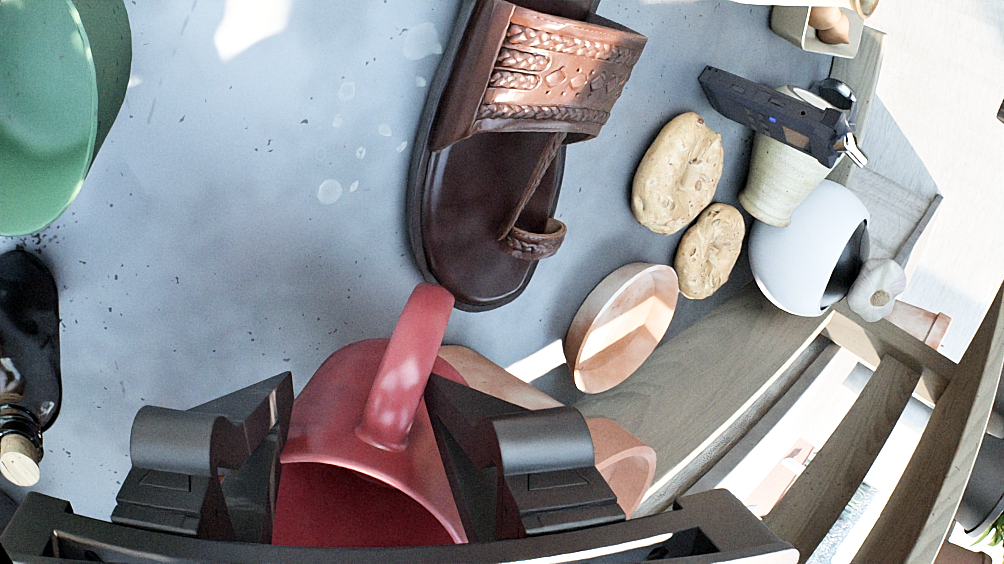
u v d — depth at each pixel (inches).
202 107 7.54
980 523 11.65
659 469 17.47
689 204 16.85
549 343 16.90
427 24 9.69
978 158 39.51
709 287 20.27
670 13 13.99
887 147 47.07
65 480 7.44
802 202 20.94
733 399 20.30
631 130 15.02
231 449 3.98
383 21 9.08
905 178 46.35
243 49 7.62
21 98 5.03
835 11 17.67
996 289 40.37
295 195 9.40
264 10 7.57
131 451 3.25
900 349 22.80
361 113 9.62
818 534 15.34
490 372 12.78
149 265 7.84
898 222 40.16
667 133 15.34
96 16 4.11
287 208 9.39
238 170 8.43
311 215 9.79
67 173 5.17
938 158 42.96
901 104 44.61
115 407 8.07
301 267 10.09
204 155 7.89
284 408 5.92
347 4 8.49
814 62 21.69
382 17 9.04
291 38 8.10
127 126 6.74
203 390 9.48
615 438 10.68
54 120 5.45
